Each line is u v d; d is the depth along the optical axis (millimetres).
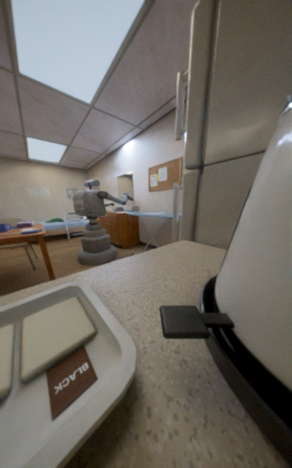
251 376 74
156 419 68
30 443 60
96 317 118
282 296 62
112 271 219
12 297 161
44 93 1238
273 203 69
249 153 265
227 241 333
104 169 3087
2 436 62
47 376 83
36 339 102
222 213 327
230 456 58
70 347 96
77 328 110
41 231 1217
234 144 279
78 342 99
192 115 331
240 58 245
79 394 75
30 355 91
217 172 316
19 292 170
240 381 70
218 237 348
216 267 226
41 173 3267
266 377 68
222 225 334
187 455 58
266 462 56
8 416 68
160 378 84
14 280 1432
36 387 79
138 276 203
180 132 401
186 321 89
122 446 60
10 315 123
